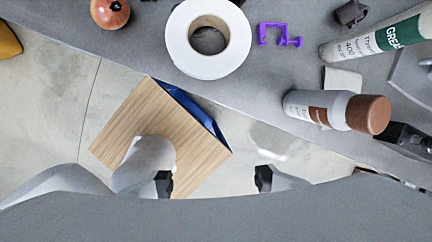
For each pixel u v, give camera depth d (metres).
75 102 1.094
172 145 0.512
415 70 0.372
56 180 0.148
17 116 1.040
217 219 0.052
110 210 0.053
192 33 0.301
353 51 0.242
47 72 1.024
